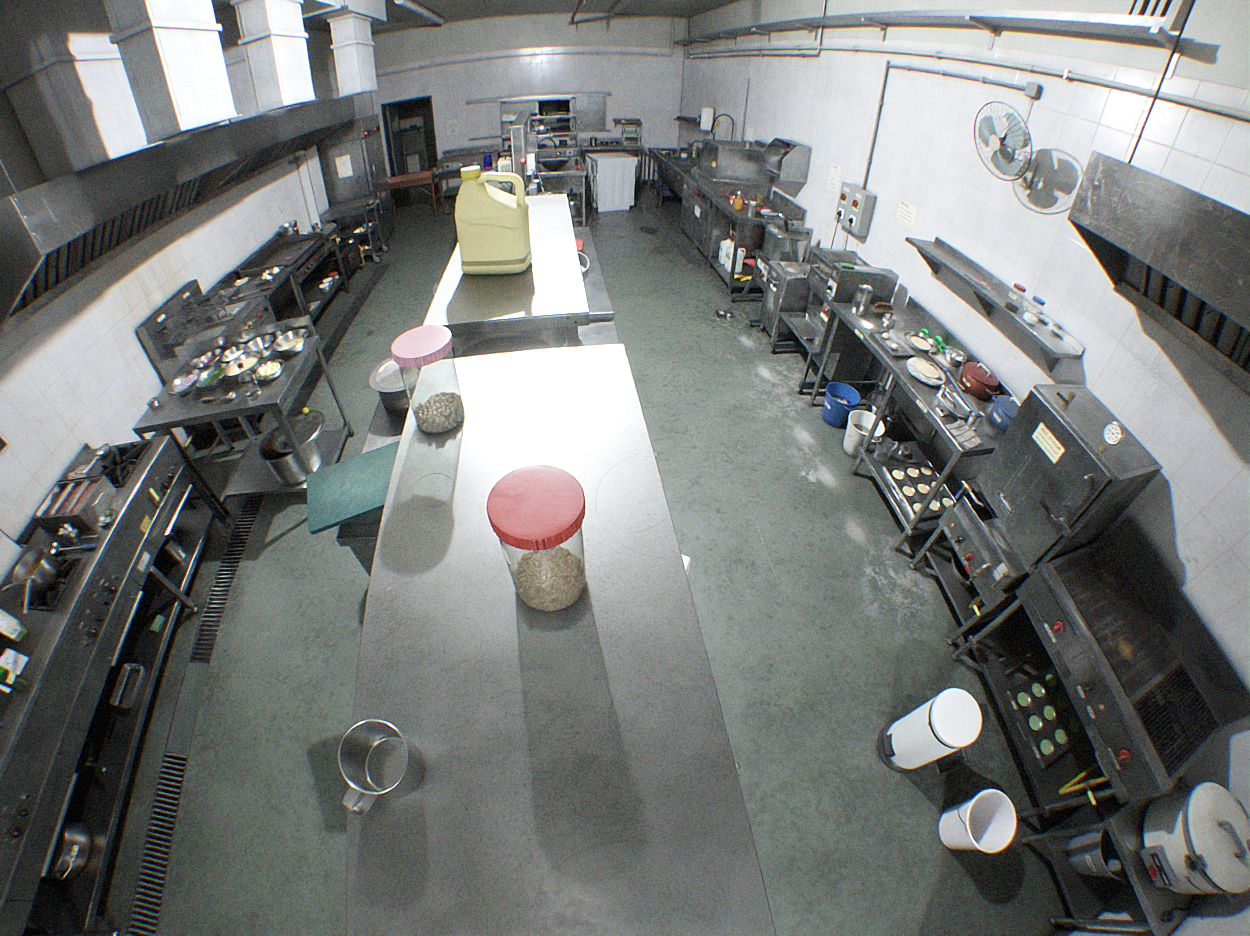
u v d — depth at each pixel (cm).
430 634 54.9
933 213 253.8
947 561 227.6
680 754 46.0
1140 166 108.8
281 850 127.2
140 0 81.1
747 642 218.4
